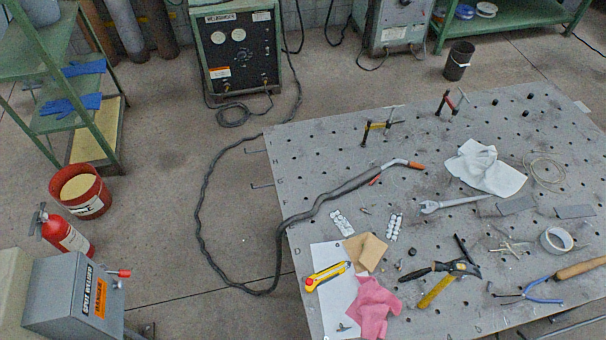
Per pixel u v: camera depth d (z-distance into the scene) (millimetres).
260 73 2764
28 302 984
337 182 1394
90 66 2339
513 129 1581
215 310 1915
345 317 1088
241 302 1943
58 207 2287
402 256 1212
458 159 1425
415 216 1306
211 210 2291
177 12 3116
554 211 1325
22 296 977
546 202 1349
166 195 2355
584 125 1603
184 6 3090
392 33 3064
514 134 1562
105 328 1143
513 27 3321
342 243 1230
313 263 1193
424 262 1199
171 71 3137
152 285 1991
